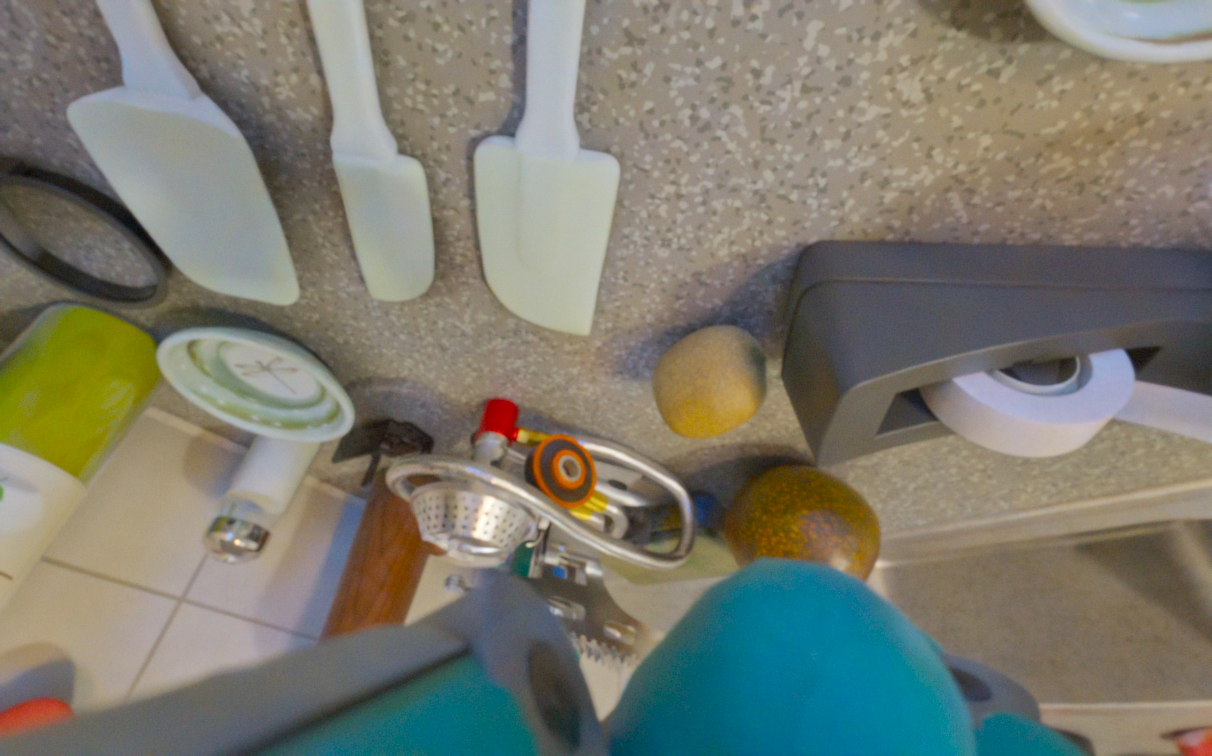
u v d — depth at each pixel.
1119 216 0.191
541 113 0.180
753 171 0.195
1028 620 0.693
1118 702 0.612
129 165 0.210
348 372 0.324
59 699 0.313
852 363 0.180
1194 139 0.169
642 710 0.055
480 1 0.166
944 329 0.182
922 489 0.337
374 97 0.185
